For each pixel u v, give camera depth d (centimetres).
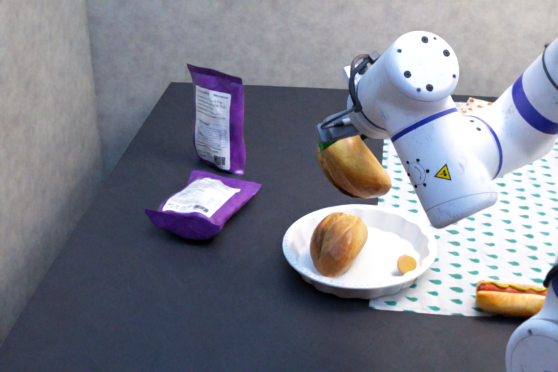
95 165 254.4
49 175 219.8
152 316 145.7
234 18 233.6
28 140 205.4
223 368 133.9
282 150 200.9
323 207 177.7
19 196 201.9
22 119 201.1
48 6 211.5
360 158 141.7
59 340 139.7
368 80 118.1
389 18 227.4
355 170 141.6
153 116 218.6
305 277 152.8
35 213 211.9
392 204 178.3
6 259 196.0
